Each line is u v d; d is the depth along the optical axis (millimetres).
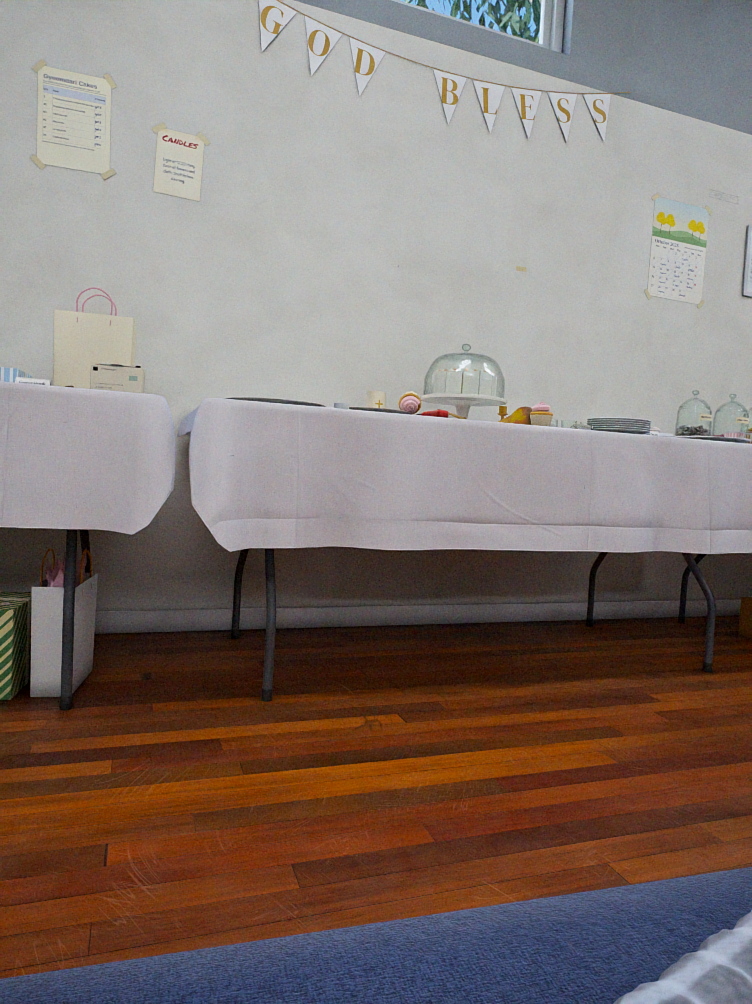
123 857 998
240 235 2303
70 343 1977
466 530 1760
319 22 2349
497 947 214
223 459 1496
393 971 201
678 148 2898
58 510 1456
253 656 2059
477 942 216
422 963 205
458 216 2571
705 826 1184
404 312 2521
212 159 2257
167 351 2246
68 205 2120
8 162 2058
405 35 2457
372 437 1660
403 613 2579
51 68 2080
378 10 2417
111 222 2165
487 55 2571
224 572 2354
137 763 1304
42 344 2119
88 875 951
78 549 2191
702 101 2925
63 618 1544
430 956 208
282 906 908
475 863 1033
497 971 204
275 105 2316
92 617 1808
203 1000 186
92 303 2160
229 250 2294
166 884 941
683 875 1032
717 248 3002
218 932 851
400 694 1788
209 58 2235
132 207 2183
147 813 1124
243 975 198
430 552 2617
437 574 2633
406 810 1182
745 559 3171
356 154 2422
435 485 1718
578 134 2727
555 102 2678
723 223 3005
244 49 2270
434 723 1596
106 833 1058
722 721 1719
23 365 2105
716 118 2957
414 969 202
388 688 1831
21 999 186
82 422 1479
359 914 900
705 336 3010
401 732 1530
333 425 1632
